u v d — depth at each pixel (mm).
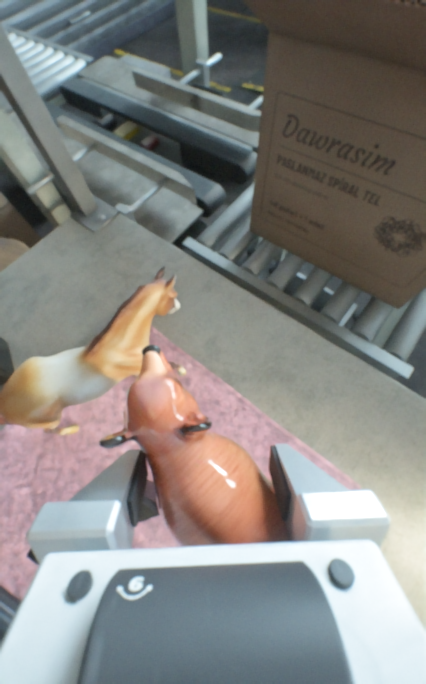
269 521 107
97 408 323
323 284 619
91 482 103
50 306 392
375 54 303
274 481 118
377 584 65
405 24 224
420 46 250
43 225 1622
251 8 309
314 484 99
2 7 1833
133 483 106
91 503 89
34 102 316
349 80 343
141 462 116
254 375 331
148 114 925
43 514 86
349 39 290
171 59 2329
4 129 635
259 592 54
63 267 420
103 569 70
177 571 61
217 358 343
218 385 325
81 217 456
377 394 312
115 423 315
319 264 615
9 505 288
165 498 109
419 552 252
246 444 296
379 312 571
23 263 429
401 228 440
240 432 302
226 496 105
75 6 2110
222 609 52
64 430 297
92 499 95
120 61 1114
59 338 370
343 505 86
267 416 307
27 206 1700
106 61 1106
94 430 313
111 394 329
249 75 2140
